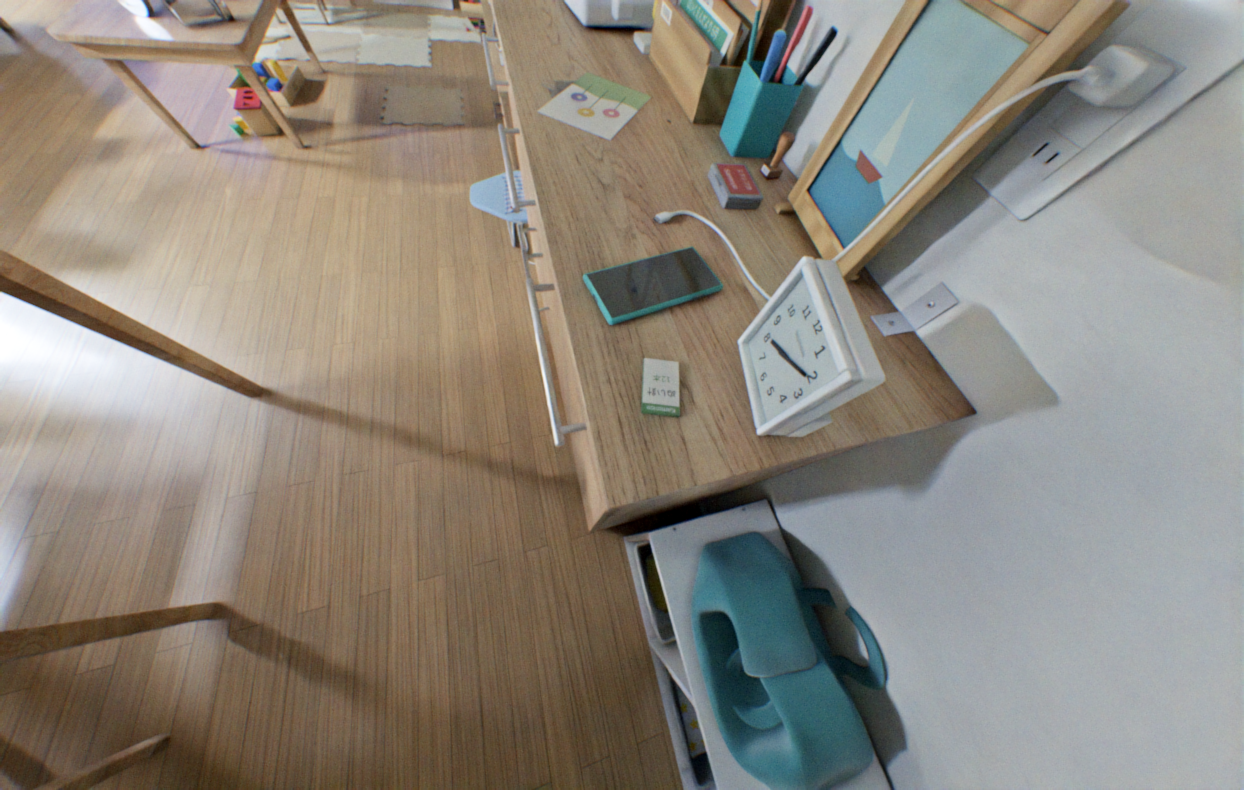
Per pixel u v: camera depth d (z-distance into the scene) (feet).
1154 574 0.818
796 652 1.612
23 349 3.398
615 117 1.646
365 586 2.893
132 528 2.859
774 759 1.476
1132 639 0.870
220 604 2.712
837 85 1.355
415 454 3.447
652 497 0.830
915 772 1.584
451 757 2.495
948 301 1.114
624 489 0.828
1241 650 0.725
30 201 4.210
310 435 3.394
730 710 1.703
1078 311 0.858
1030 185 0.885
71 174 4.490
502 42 1.862
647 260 1.175
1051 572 0.997
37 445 3.039
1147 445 0.794
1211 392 0.705
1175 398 0.747
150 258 4.071
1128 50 0.668
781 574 1.755
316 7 7.521
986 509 1.125
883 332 1.203
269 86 5.771
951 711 1.364
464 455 3.509
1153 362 0.766
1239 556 0.708
